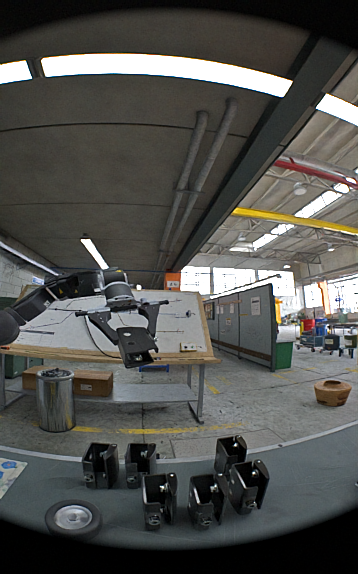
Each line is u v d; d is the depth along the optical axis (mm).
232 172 1617
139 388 1895
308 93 647
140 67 596
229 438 248
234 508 126
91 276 484
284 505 119
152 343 302
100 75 689
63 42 436
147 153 1427
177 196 1907
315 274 21395
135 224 2814
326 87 631
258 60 554
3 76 519
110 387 1756
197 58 552
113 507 132
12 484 139
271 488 158
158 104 935
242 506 118
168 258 4152
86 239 3095
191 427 1384
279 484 164
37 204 2165
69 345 1666
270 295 3432
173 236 3240
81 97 840
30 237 3214
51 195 1996
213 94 836
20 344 1590
